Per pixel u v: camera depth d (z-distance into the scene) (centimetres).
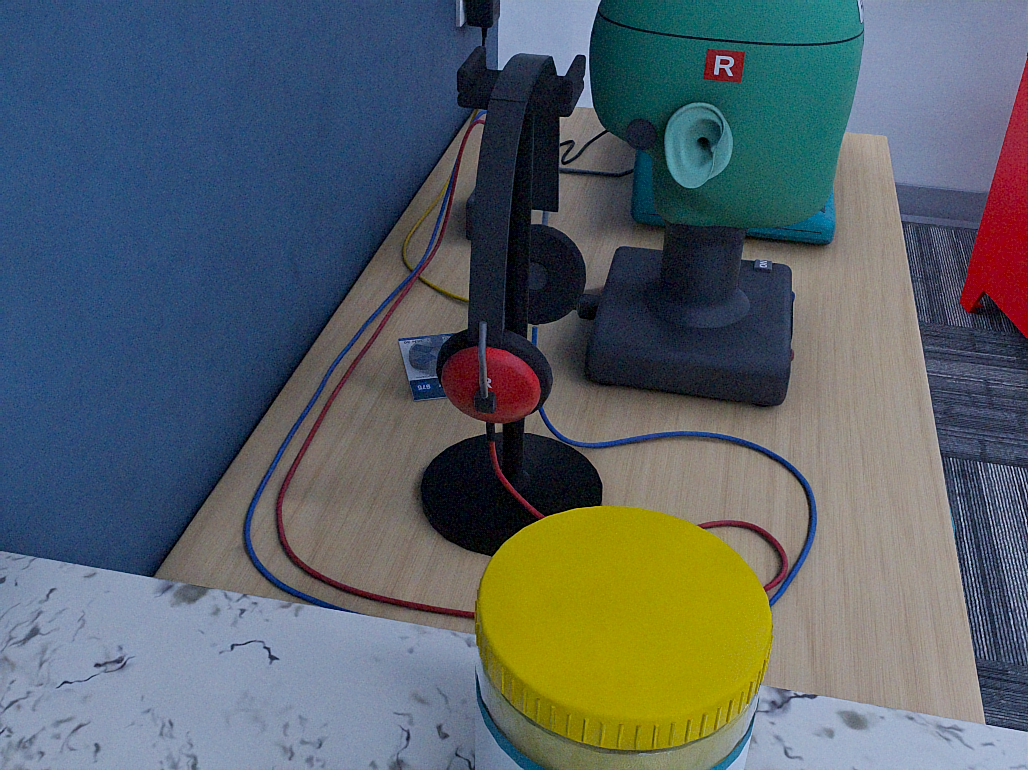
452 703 44.5
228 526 70.7
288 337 85.1
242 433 78.9
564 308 70.8
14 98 49.0
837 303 95.8
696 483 75.2
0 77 47.9
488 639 32.7
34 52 50.0
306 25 80.3
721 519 72.2
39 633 47.1
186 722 43.4
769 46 69.6
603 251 102.9
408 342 89.0
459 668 45.9
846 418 81.7
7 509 52.6
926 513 73.1
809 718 44.2
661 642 32.7
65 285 54.8
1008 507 194.7
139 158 60.1
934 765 42.5
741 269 92.1
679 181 74.2
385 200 104.8
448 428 79.8
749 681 31.8
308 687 45.0
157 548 68.4
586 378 85.4
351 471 75.5
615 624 33.2
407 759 42.2
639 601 34.0
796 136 72.8
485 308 56.6
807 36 69.4
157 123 61.5
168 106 62.4
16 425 52.4
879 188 115.8
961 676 61.7
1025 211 225.1
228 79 69.3
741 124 72.4
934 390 224.4
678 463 76.9
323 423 80.0
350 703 44.4
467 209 102.3
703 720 31.0
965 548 185.7
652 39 71.2
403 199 110.6
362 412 81.2
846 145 125.4
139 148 60.0
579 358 87.8
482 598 34.0
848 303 95.8
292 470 75.0
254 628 47.6
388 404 82.1
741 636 32.9
